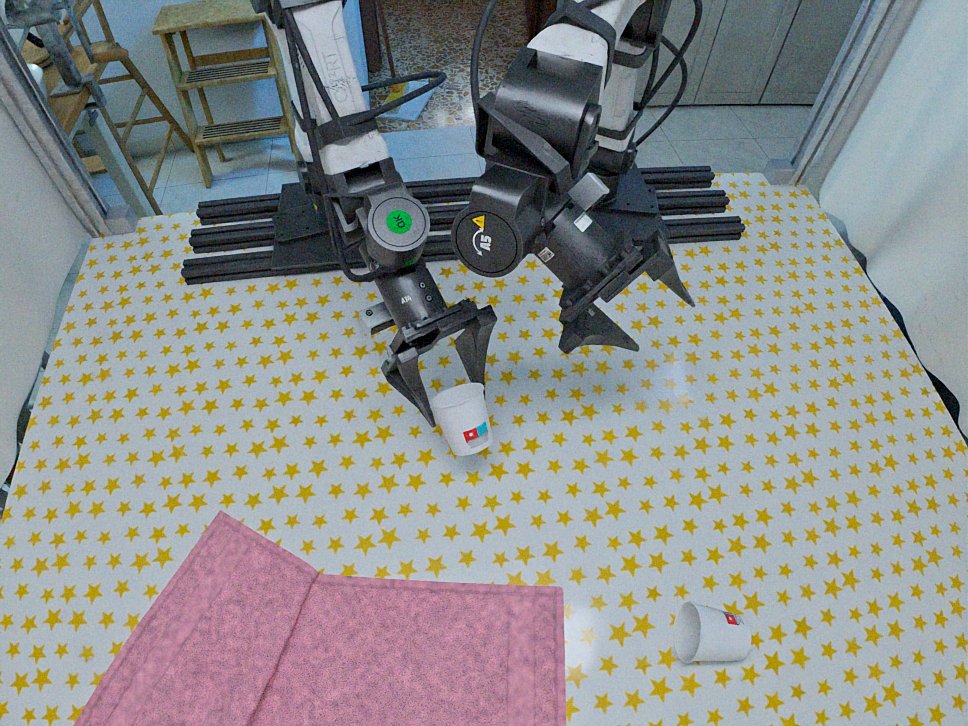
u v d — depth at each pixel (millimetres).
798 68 2395
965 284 687
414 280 558
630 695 535
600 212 882
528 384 743
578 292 455
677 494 659
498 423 710
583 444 695
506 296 827
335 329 788
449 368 755
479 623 572
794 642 560
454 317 540
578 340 457
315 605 577
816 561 611
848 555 614
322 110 524
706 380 751
